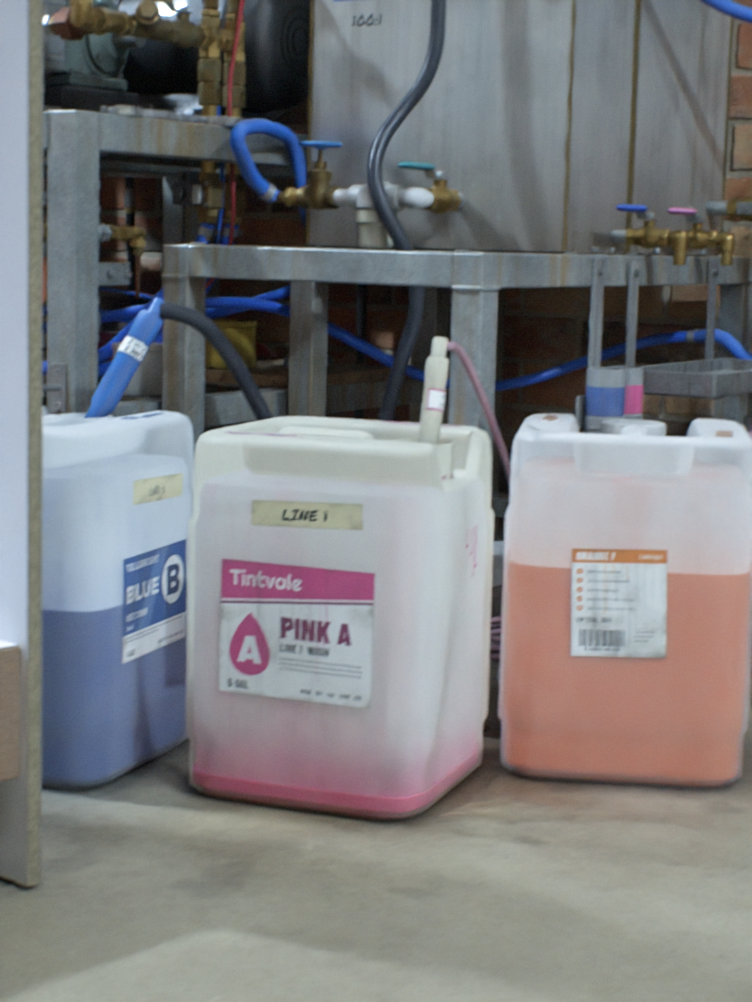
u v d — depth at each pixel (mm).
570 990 1487
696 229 2655
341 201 2480
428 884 1724
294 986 1482
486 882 1734
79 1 2349
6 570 1661
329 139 2616
